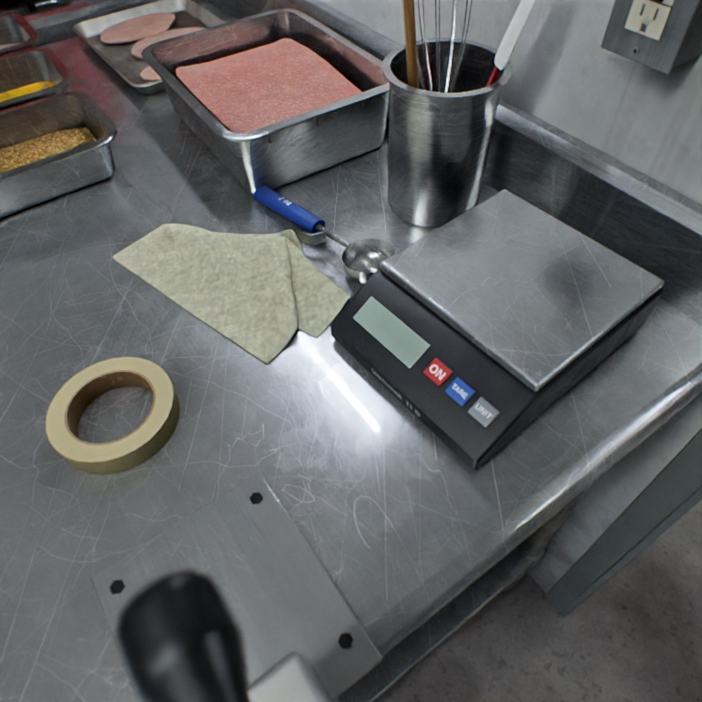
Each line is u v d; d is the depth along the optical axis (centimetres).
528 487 45.5
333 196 71.6
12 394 53.1
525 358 45.2
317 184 73.4
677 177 53.5
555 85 59.9
